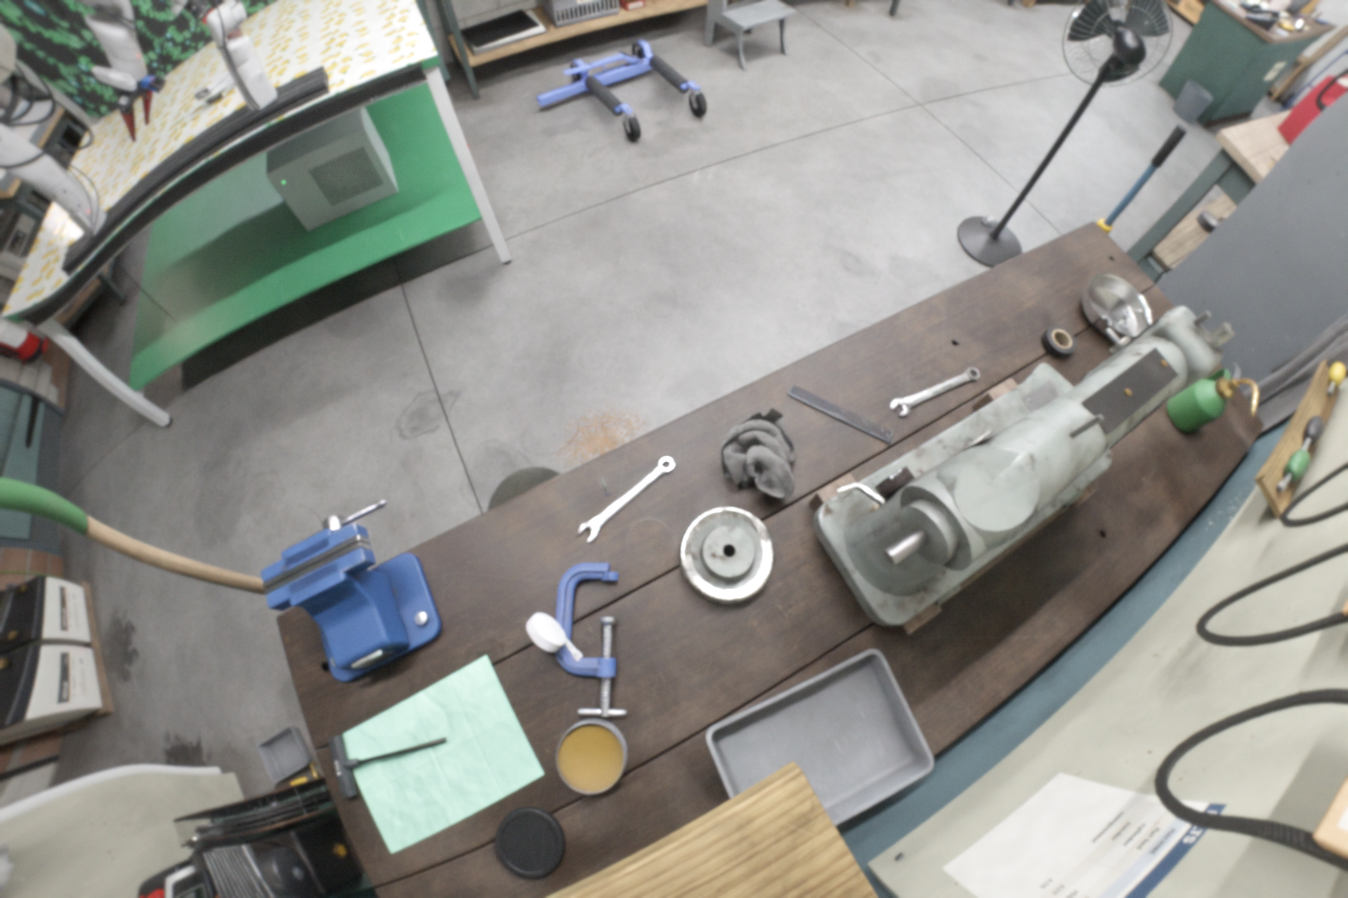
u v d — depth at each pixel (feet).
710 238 6.766
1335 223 2.326
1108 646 1.994
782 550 2.232
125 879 2.037
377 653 1.798
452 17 6.613
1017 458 1.326
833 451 2.430
